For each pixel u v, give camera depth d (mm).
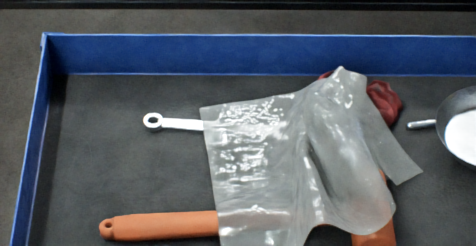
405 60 1746
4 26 3028
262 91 1741
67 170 1640
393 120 1697
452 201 1602
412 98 1732
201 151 1663
